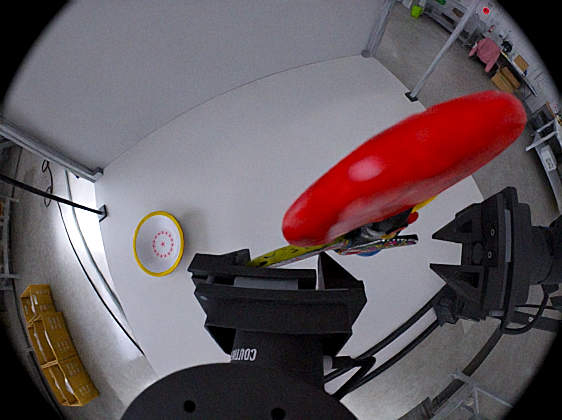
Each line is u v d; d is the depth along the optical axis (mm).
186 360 498
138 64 400
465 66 2053
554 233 53
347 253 196
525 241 71
